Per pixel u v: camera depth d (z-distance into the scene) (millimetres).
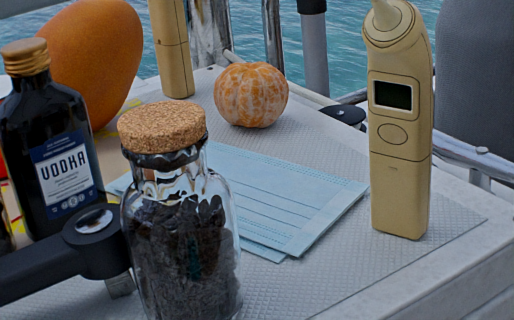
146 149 323
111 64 569
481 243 421
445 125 1078
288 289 400
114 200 512
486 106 1008
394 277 401
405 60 371
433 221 448
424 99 384
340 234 446
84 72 559
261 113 583
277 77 588
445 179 498
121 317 391
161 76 695
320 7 746
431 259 413
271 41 937
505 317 447
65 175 449
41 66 419
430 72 383
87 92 566
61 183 448
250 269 422
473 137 1042
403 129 397
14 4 1589
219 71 762
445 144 547
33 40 425
